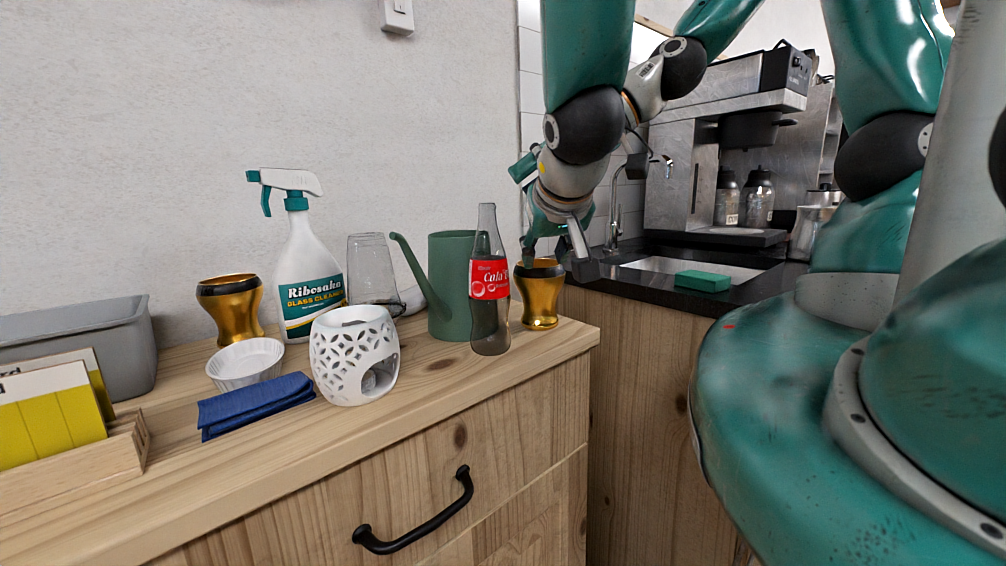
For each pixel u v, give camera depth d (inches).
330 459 13.38
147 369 17.22
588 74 10.92
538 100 38.50
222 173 23.33
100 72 19.46
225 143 23.19
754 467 8.68
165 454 13.22
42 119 18.50
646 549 34.39
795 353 12.62
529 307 23.03
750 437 9.26
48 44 18.25
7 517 10.45
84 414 11.44
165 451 13.37
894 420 6.96
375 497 15.26
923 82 14.68
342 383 14.86
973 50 9.44
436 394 16.40
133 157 20.73
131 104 20.35
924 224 10.68
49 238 19.26
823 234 16.87
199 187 22.73
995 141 5.52
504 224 38.75
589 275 14.79
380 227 30.36
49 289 19.53
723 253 41.20
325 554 14.26
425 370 18.62
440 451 17.07
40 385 10.77
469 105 33.83
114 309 19.74
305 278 21.96
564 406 22.72
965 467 5.95
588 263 14.66
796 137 54.90
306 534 13.65
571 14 9.82
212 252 23.64
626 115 17.93
